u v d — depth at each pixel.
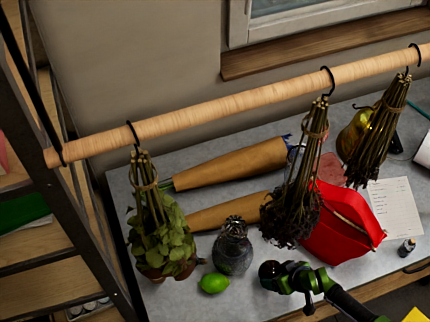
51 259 1.007
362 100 1.874
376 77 1.853
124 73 1.395
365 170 0.991
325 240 1.485
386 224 1.636
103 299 1.590
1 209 1.031
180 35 1.347
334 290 1.212
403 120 1.834
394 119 0.832
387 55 0.704
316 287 1.238
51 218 1.031
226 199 1.681
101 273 1.145
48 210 1.030
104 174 1.783
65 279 1.291
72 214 0.878
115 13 1.207
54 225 1.031
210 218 1.576
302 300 1.520
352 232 1.430
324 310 2.126
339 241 1.451
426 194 1.690
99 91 1.421
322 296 1.525
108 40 1.273
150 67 1.412
